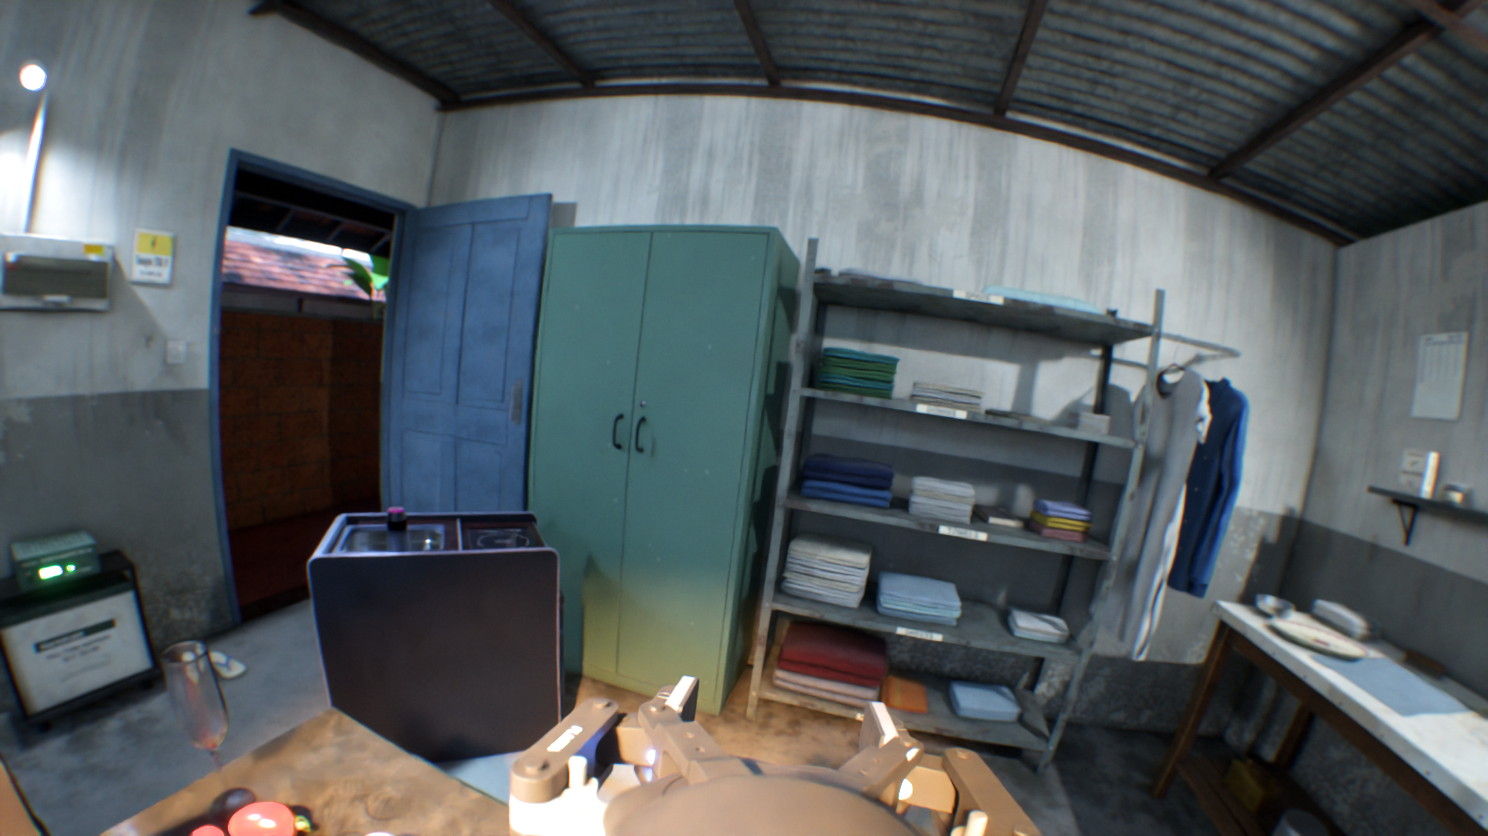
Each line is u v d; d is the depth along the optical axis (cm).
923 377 198.1
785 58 175.8
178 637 149.8
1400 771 56.4
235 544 255.0
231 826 35.4
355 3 140.9
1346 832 95.1
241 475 275.7
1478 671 66.0
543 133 225.4
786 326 198.0
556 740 13.3
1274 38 77.3
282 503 310.6
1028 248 178.9
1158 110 131.3
